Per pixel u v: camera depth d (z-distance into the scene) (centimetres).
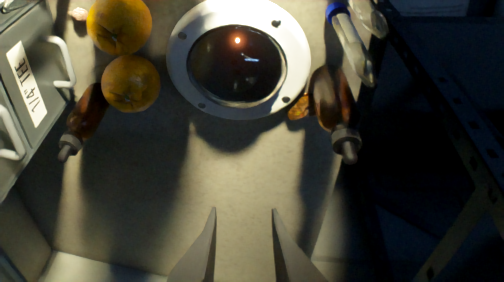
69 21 40.3
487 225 32.0
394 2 93.5
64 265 72.7
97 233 65.1
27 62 35.3
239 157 44.1
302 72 33.5
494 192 29.9
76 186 57.9
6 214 61.0
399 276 58.6
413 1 91.0
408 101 70.1
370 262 62.9
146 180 51.7
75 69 43.9
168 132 45.1
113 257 69.2
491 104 64.6
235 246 55.3
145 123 45.4
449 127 40.7
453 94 42.9
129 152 49.3
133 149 48.7
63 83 40.0
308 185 43.6
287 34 32.0
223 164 45.5
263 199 47.2
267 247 53.3
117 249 66.6
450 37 60.9
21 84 34.3
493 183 30.3
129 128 46.7
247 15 32.2
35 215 68.6
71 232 68.1
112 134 48.3
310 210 46.1
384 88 70.2
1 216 59.6
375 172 82.7
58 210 64.5
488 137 35.2
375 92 71.2
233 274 60.7
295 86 34.5
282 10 32.3
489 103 64.7
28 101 35.4
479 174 33.1
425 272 41.7
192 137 44.5
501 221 28.0
